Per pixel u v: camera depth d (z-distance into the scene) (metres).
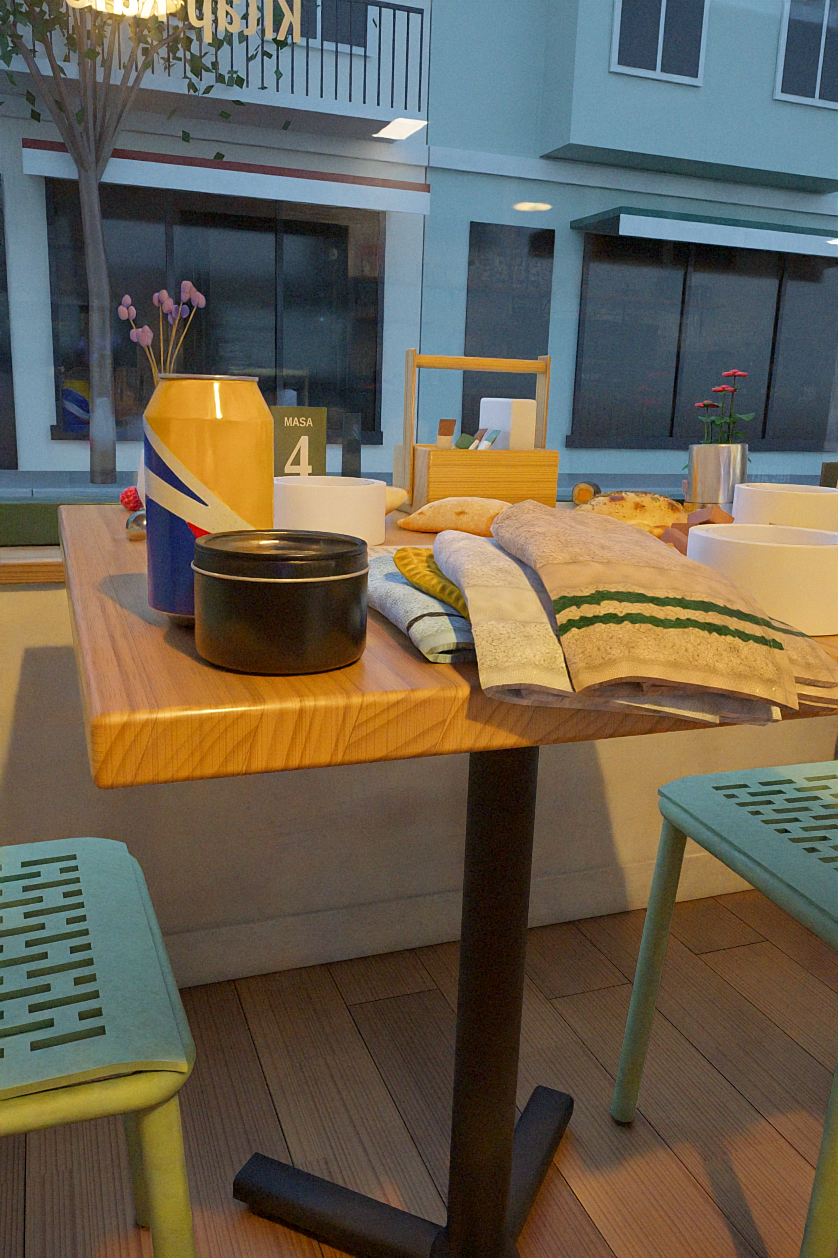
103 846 0.936
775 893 0.930
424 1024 1.405
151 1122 0.654
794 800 1.109
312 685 0.422
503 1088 0.901
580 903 1.693
